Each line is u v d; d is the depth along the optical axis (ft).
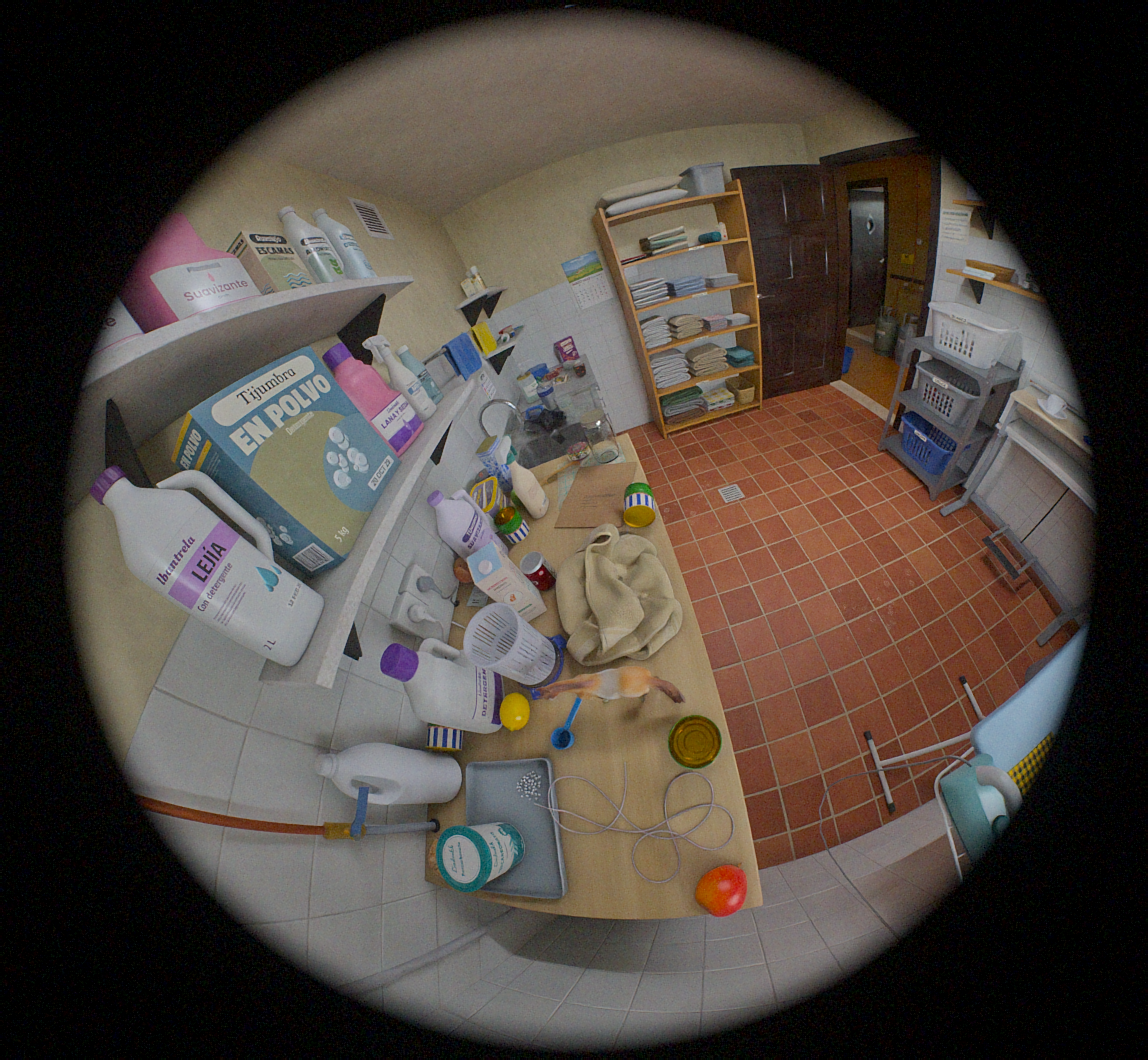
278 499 0.907
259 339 0.877
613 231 5.316
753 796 2.781
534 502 2.913
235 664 0.815
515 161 3.375
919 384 3.498
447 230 4.878
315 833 0.711
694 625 1.780
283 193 1.026
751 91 1.642
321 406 1.206
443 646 1.704
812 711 3.160
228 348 0.691
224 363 0.752
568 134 2.885
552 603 2.315
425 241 3.783
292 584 0.886
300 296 0.876
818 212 3.805
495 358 5.677
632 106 2.253
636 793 1.250
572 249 5.630
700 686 1.522
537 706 1.794
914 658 2.758
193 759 0.446
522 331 6.134
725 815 1.015
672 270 6.042
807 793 2.484
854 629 3.544
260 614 0.718
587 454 3.420
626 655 1.807
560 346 7.158
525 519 3.149
